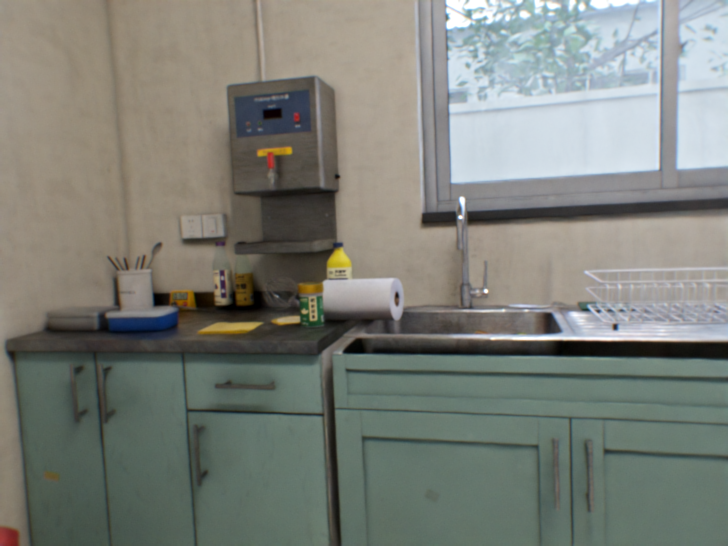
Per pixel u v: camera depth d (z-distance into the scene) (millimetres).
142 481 1624
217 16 2047
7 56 1707
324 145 1831
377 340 1475
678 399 1271
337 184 1968
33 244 1779
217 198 2118
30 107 1783
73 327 1745
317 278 2055
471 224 1905
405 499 1448
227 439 1545
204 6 2055
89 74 2040
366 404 1440
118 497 1649
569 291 1851
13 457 1694
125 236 2209
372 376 1437
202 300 2153
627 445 1299
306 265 2060
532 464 1363
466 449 1397
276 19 1996
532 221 1857
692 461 1277
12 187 1709
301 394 1480
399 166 1944
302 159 1815
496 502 1393
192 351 1522
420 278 1964
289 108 1808
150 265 2214
